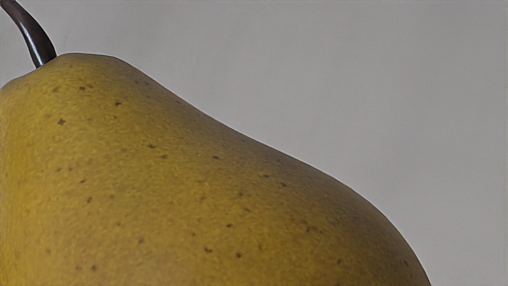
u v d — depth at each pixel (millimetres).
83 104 85
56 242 76
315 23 508
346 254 76
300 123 491
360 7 495
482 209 419
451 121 442
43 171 81
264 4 533
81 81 88
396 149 454
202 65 543
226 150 85
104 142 82
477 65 445
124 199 77
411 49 468
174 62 557
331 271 74
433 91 453
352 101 477
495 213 415
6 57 648
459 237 421
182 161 81
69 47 615
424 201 436
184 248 72
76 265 73
